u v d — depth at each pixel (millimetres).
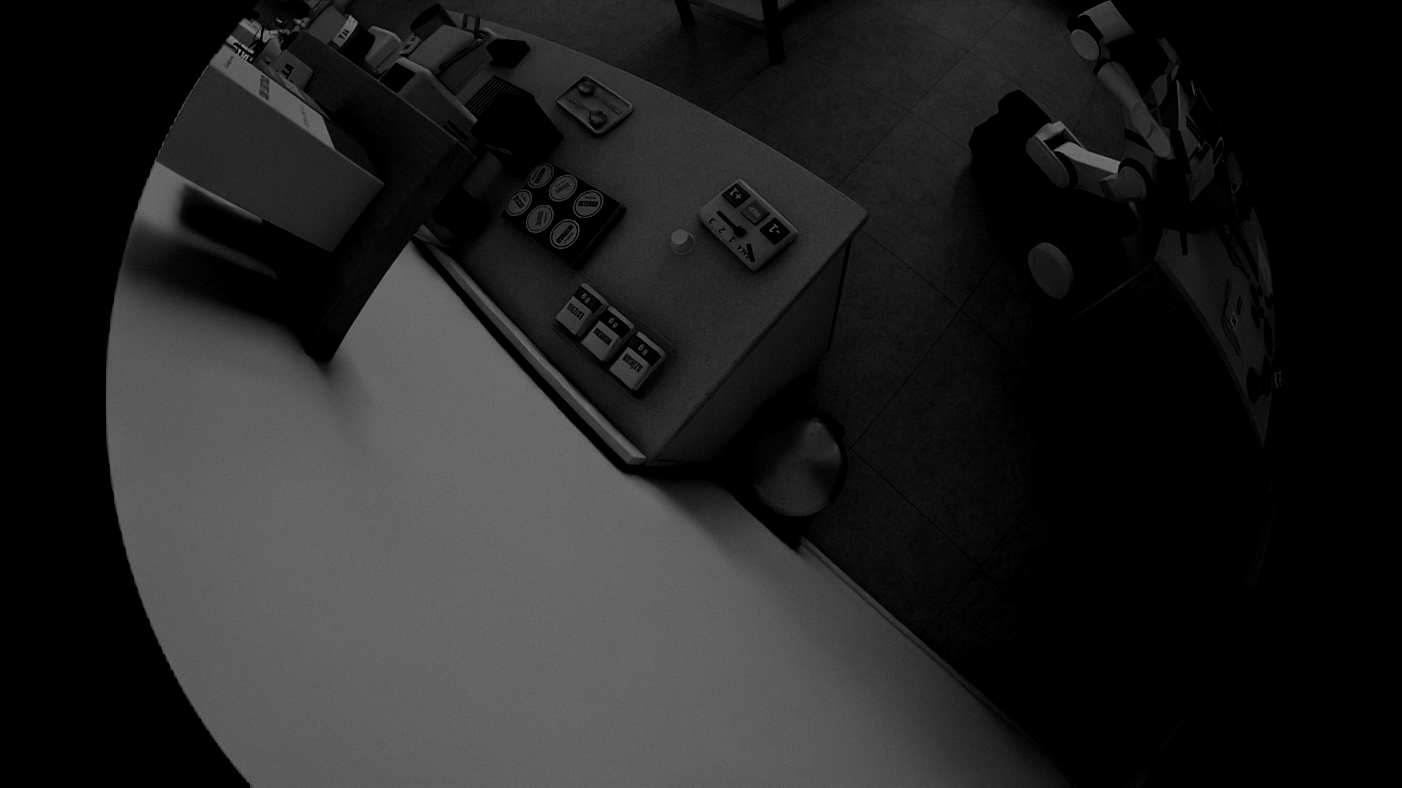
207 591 85
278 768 58
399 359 378
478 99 848
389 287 496
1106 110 1412
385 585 176
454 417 382
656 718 239
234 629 87
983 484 1394
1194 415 853
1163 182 580
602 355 701
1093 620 1210
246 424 162
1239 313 576
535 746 161
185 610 68
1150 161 762
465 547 252
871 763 349
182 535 87
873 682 609
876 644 873
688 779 203
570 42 2023
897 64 1652
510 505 338
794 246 697
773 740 296
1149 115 505
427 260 768
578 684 222
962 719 767
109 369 58
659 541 522
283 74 297
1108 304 979
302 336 256
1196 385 786
